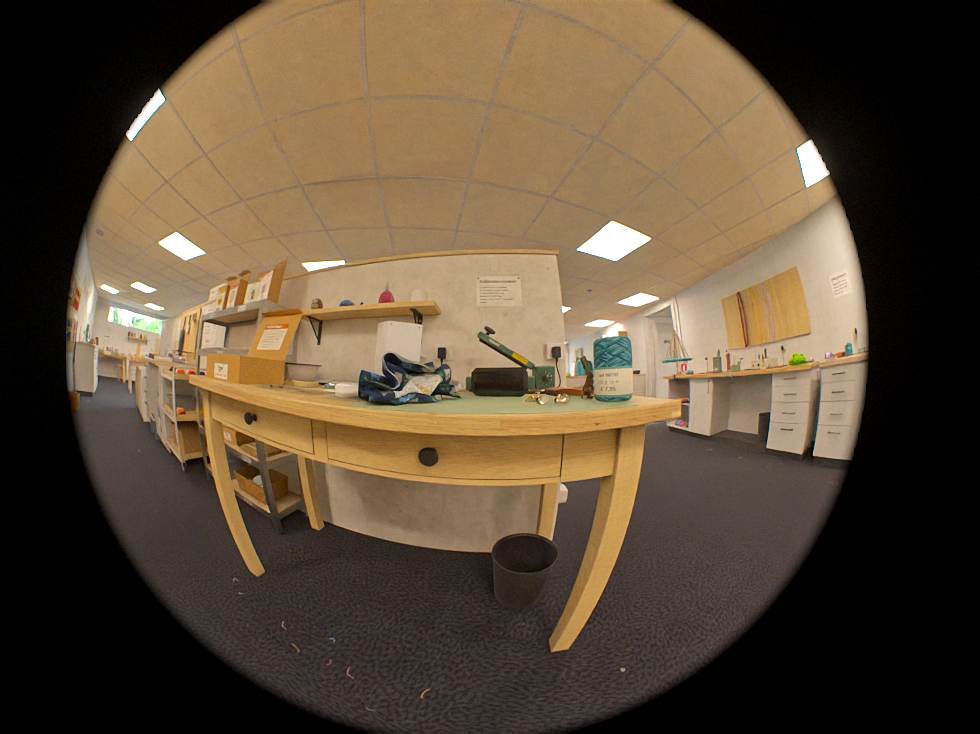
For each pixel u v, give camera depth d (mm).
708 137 415
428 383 484
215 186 726
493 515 920
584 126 770
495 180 1322
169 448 707
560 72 470
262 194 1057
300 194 1213
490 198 1516
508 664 203
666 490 1094
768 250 838
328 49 255
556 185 1305
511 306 1046
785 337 755
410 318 1083
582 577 315
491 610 484
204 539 310
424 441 380
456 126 882
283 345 702
